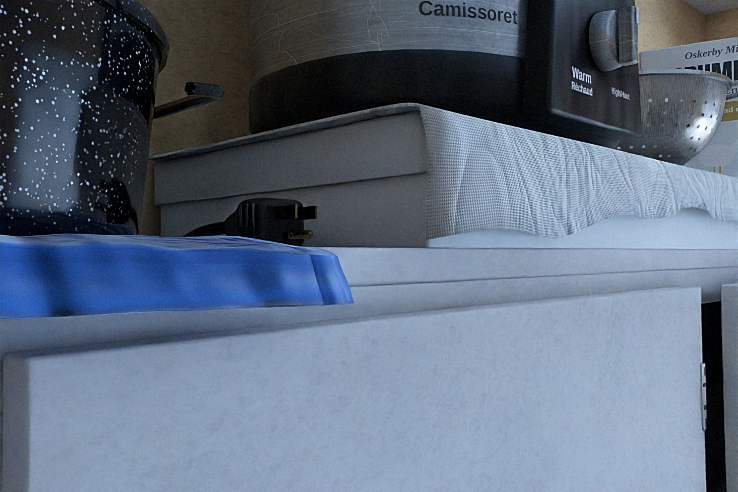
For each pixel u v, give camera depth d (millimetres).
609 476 457
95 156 264
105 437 212
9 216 230
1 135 225
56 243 184
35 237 189
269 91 478
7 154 227
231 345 246
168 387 228
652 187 535
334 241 405
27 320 215
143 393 222
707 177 631
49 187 243
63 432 203
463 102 435
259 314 279
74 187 254
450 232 347
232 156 466
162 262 203
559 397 412
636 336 492
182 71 582
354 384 290
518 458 379
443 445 332
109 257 191
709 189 623
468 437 346
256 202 349
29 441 197
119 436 216
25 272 175
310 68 450
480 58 436
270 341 258
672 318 540
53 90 242
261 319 279
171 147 573
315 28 450
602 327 455
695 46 919
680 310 553
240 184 460
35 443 198
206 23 600
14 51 227
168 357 228
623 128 515
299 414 268
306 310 297
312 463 272
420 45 431
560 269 455
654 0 1310
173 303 200
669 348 535
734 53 898
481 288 390
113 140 275
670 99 703
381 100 432
